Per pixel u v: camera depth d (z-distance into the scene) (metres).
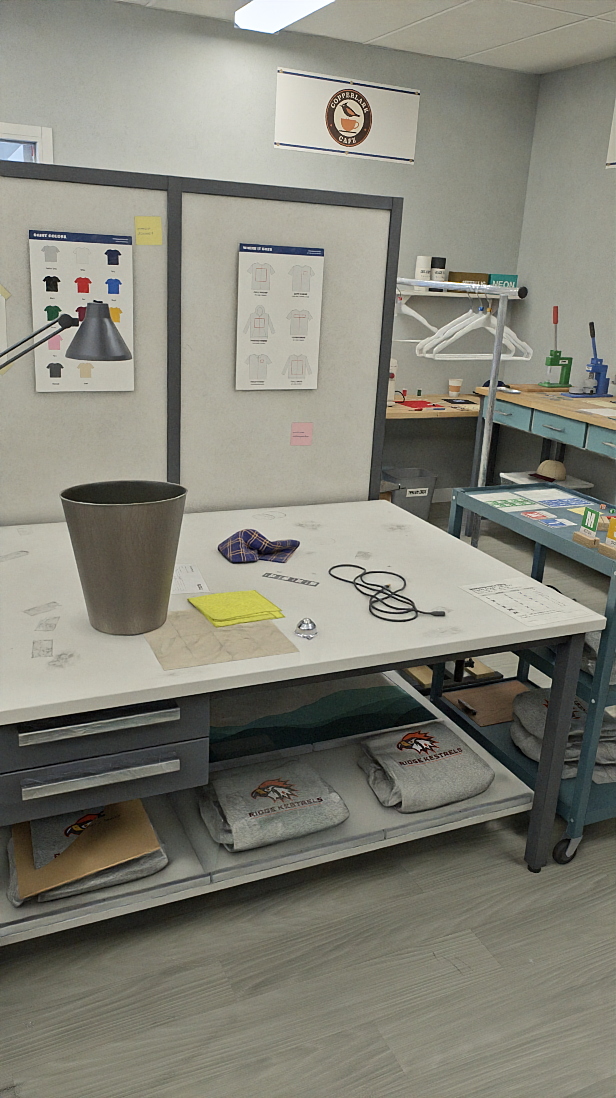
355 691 2.878
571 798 2.413
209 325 2.628
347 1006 1.907
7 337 2.402
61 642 1.820
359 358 2.872
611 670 2.196
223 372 2.692
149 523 1.793
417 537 2.660
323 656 1.825
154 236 2.480
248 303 2.644
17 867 1.907
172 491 1.936
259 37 4.609
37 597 2.044
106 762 1.697
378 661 1.862
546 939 2.132
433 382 5.724
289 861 2.042
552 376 5.494
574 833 2.340
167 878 1.972
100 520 1.762
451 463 5.987
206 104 4.603
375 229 2.753
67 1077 1.708
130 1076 1.717
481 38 4.577
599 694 2.206
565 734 2.231
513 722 2.802
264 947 2.057
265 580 2.234
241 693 1.788
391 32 4.552
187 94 4.549
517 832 2.532
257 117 4.732
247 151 4.767
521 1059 1.803
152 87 4.469
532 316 5.618
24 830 2.048
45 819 2.034
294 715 2.706
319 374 2.830
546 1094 1.730
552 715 2.220
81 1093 1.677
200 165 4.687
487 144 5.351
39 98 4.274
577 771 2.305
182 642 1.850
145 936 2.069
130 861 1.939
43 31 4.193
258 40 4.611
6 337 2.400
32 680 1.655
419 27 4.434
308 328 2.750
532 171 5.498
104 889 1.927
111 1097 1.672
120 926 2.096
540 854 2.340
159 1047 1.783
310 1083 1.724
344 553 2.476
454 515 2.727
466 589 2.251
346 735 2.609
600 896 2.290
